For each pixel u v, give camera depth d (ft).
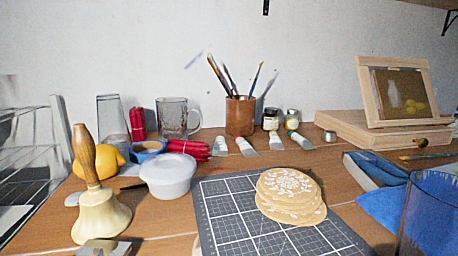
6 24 1.645
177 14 1.957
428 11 2.645
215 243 0.849
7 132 1.895
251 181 1.310
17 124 1.897
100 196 0.862
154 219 0.985
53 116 1.839
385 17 2.511
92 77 1.943
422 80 2.014
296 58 2.392
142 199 1.127
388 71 1.950
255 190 1.218
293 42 2.323
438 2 2.417
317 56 2.448
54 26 1.740
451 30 2.848
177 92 2.187
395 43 2.669
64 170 2.141
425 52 2.849
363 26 2.474
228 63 2.223
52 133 2.002
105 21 1.828
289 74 2.432
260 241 0.862
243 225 0.950
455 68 3.107
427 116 1.931
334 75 2.586
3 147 1.829
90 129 2.083
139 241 0.865
